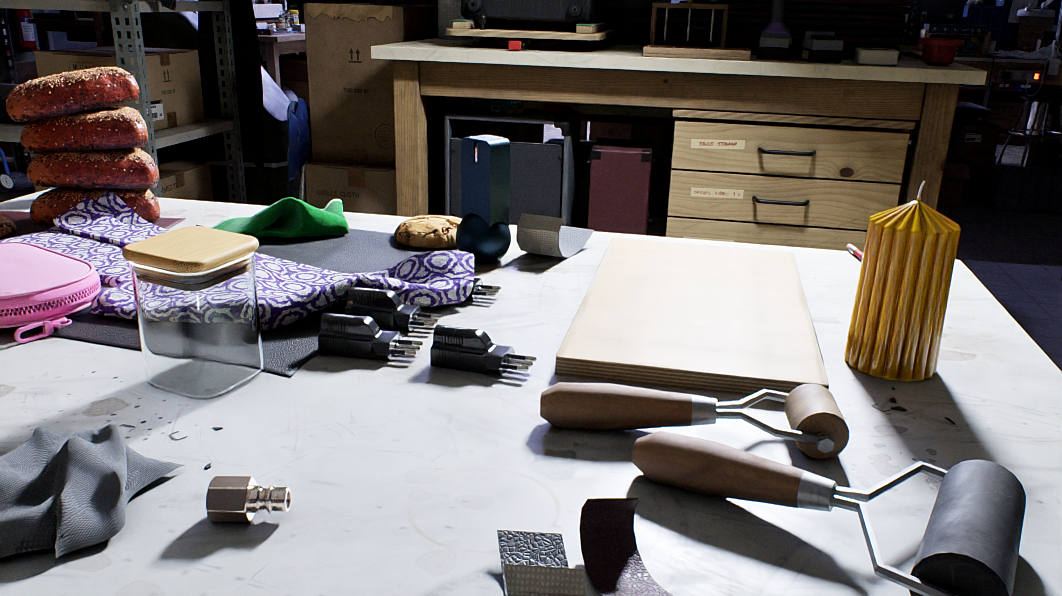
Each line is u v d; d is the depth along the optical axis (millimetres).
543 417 550
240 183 3412
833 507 474
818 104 2050
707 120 2518
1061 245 4322
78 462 441
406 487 481
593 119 3261
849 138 2062
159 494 468
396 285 731
